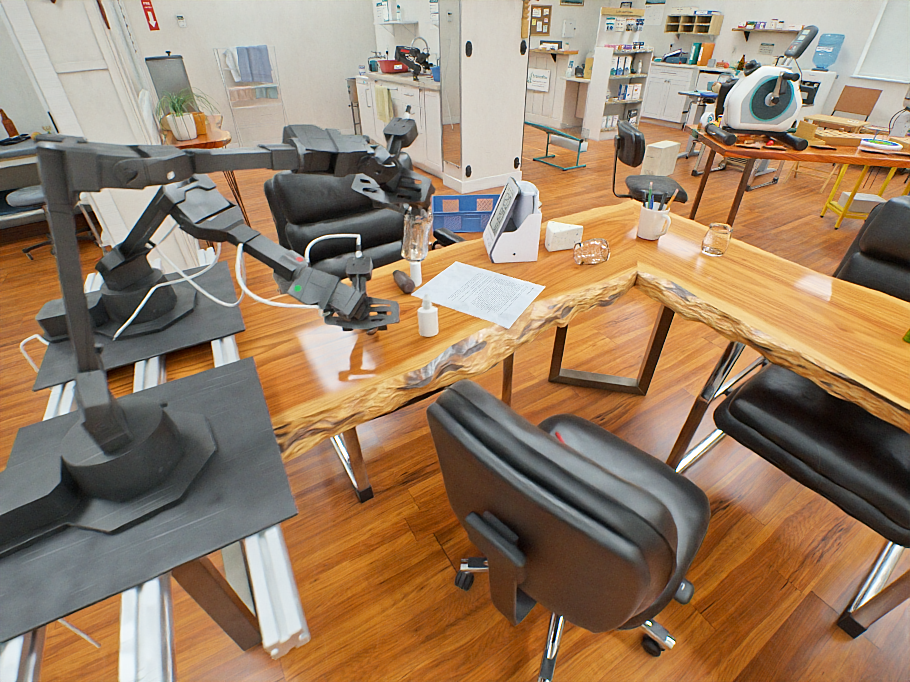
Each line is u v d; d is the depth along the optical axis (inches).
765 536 52.64
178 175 17.95
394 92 181.72
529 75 269.20
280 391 31.53
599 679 41.09
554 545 20.29
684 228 56.29
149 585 18.83
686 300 42.30
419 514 55.90
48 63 61.05
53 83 62.49
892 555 49.11
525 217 45.49
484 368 35.77
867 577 47.52
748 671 41.16
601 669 41.78
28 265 117.13
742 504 56.36
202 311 37.11
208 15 188.44
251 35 200.76
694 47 245.92
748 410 45.39
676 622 45.07
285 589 18.81
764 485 58.64
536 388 75.15
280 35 206.86
